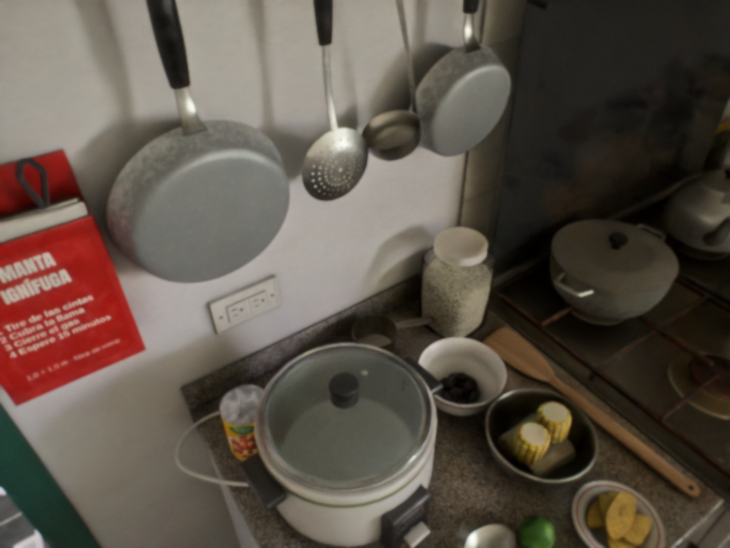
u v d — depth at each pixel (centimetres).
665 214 134.2
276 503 73.1
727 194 121.9
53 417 86.0
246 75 74.0
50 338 72.8
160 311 86.5
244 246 78.5
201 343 94.8
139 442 99.1
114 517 106.0
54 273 68.4
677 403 97.9
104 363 79.6
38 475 89.6
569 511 86.4
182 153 64.8
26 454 86.1
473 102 86.9
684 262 131.9
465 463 92.5
